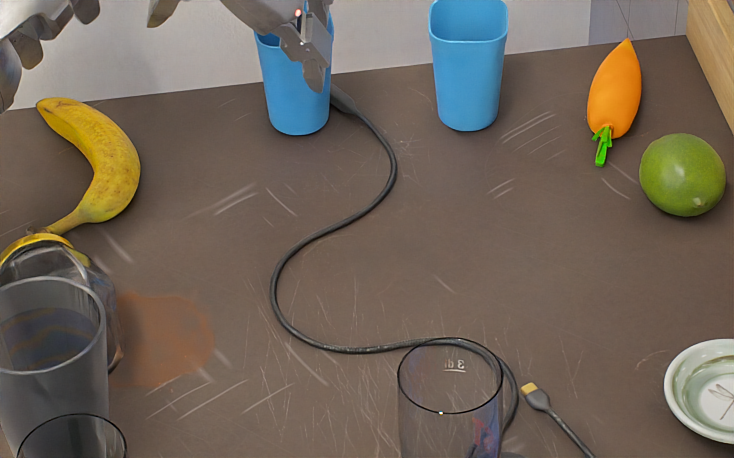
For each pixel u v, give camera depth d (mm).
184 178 1468
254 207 1438
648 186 1393
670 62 1565
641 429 1249
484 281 1366
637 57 1572
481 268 1376
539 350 1309
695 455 1230
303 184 1457
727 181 1444
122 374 1304
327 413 1270
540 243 1395
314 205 1438
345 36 2023
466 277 1369
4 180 1473
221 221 1427
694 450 1233
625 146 1481
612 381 1284
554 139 1490
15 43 1355
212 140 1504
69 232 1423
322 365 1305
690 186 1373
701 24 1539
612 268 1372
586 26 2062
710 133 1490
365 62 2051
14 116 1537
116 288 1373
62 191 1460
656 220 1411
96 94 2027
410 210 1429
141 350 1322
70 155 1495
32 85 2006
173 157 1488
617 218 1414
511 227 1410
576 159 1470
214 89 1556
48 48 1977
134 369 1308
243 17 1293
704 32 1533
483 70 1449
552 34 2063
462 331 1326
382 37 2032
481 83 1459
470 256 1387
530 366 1298
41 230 1406
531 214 1421
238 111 1532
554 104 1525
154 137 1509
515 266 1377
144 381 1298
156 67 2014
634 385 1280
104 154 1441
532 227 1410
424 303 1350
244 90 1554
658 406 1265
